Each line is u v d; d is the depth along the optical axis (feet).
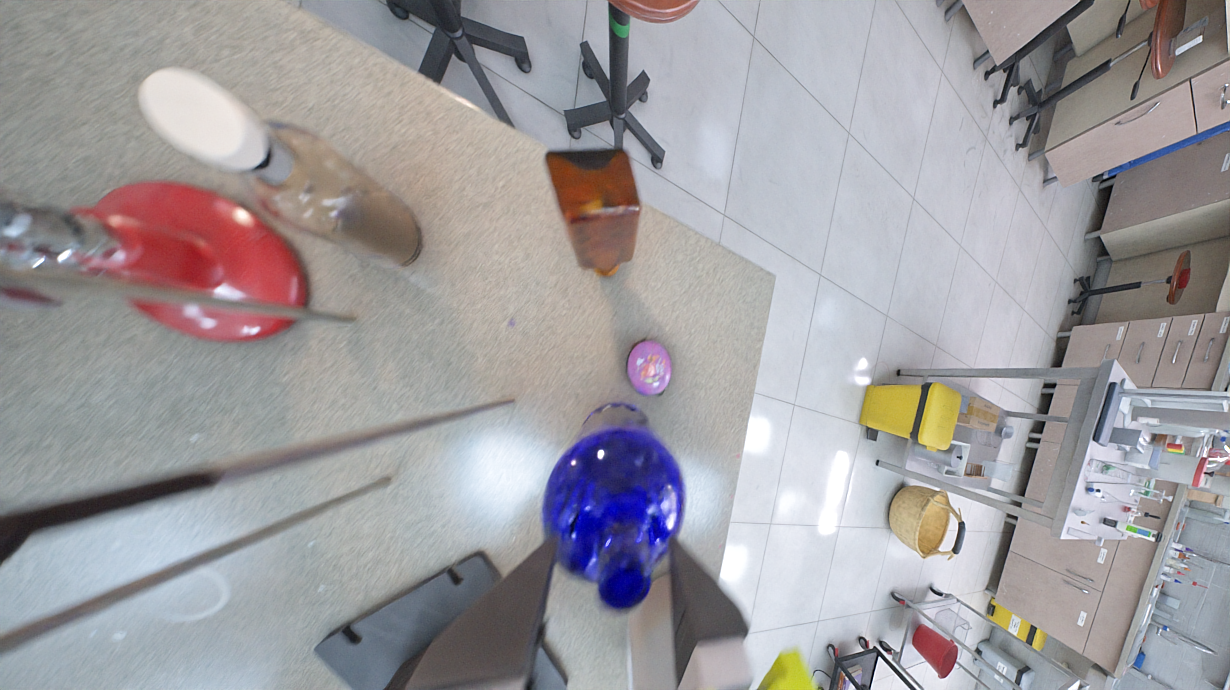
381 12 2.275
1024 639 9.162
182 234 0.522
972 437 6.302
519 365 0.831
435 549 0.813
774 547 5.092
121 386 0.556
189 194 0.535
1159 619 7.596
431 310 0.731
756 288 1.125
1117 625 7.155
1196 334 6.692
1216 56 4.492
